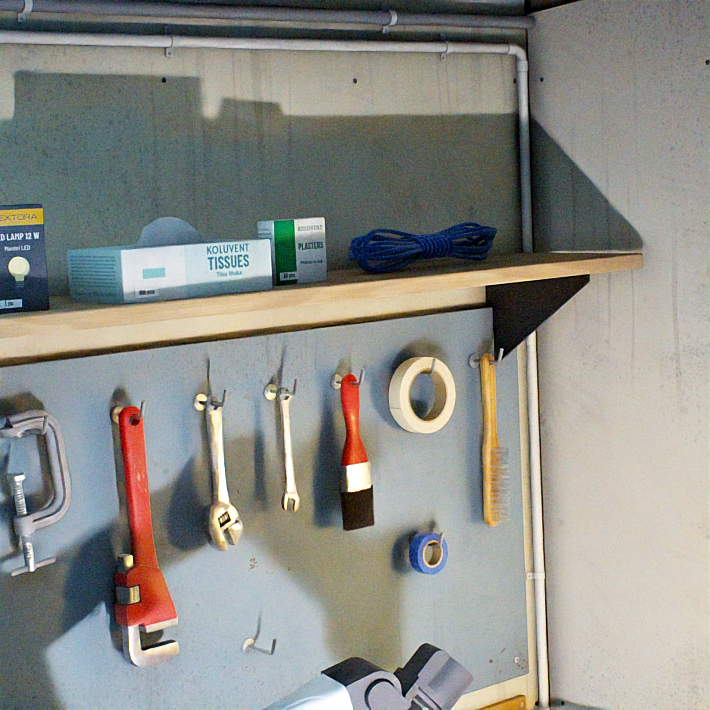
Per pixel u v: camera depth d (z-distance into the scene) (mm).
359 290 2105
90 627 2145
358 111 2418
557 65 2595
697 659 2505
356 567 2438
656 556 2544
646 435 2534
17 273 1843
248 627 2313
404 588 2503
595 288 2581
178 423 2218
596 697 2669
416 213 2503
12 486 2027
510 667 2663
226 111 2264
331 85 2382
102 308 1860
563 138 2600
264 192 2313
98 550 2147
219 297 1963
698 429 2458
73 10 2079
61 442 2061
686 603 2509
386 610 2481
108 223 2150
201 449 2245
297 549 2363
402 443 2486
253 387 2297
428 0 2497
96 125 2132
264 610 2330
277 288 2055
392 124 2462
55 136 2094
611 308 2561
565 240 2618
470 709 2631
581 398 2627
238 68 2274
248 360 2289
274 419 2324
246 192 2293
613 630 2626
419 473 2512
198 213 2242
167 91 2200
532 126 2647
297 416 2351
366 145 2431
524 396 2677
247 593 2309
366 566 2451
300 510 2363
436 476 2535
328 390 2386
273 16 2280
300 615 2373
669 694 2554
